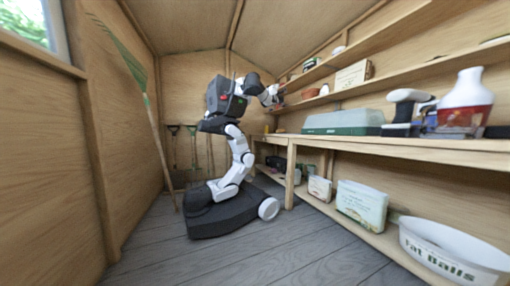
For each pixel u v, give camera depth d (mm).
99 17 557
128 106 749
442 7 456
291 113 1475
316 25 923
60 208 380
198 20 974
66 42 417
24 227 304
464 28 493
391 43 641
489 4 449
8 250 278
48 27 378
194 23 989
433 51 561
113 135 615
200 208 734
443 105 369
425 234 493
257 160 1759
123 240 658
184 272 528
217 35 1195
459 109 343
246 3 922
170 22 918
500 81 437
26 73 318
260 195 888
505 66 429
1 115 276
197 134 1433
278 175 1264
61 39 403
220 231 685
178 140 1372
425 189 595
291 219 850
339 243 667
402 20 509
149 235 717
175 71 1277
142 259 582
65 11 413
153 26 908
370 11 738
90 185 482
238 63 1488
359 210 586
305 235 719
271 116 1744
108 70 599
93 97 474
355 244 661
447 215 543
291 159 884
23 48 292
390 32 570
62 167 390
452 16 491
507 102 428
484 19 458
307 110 1248
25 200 307
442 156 322
